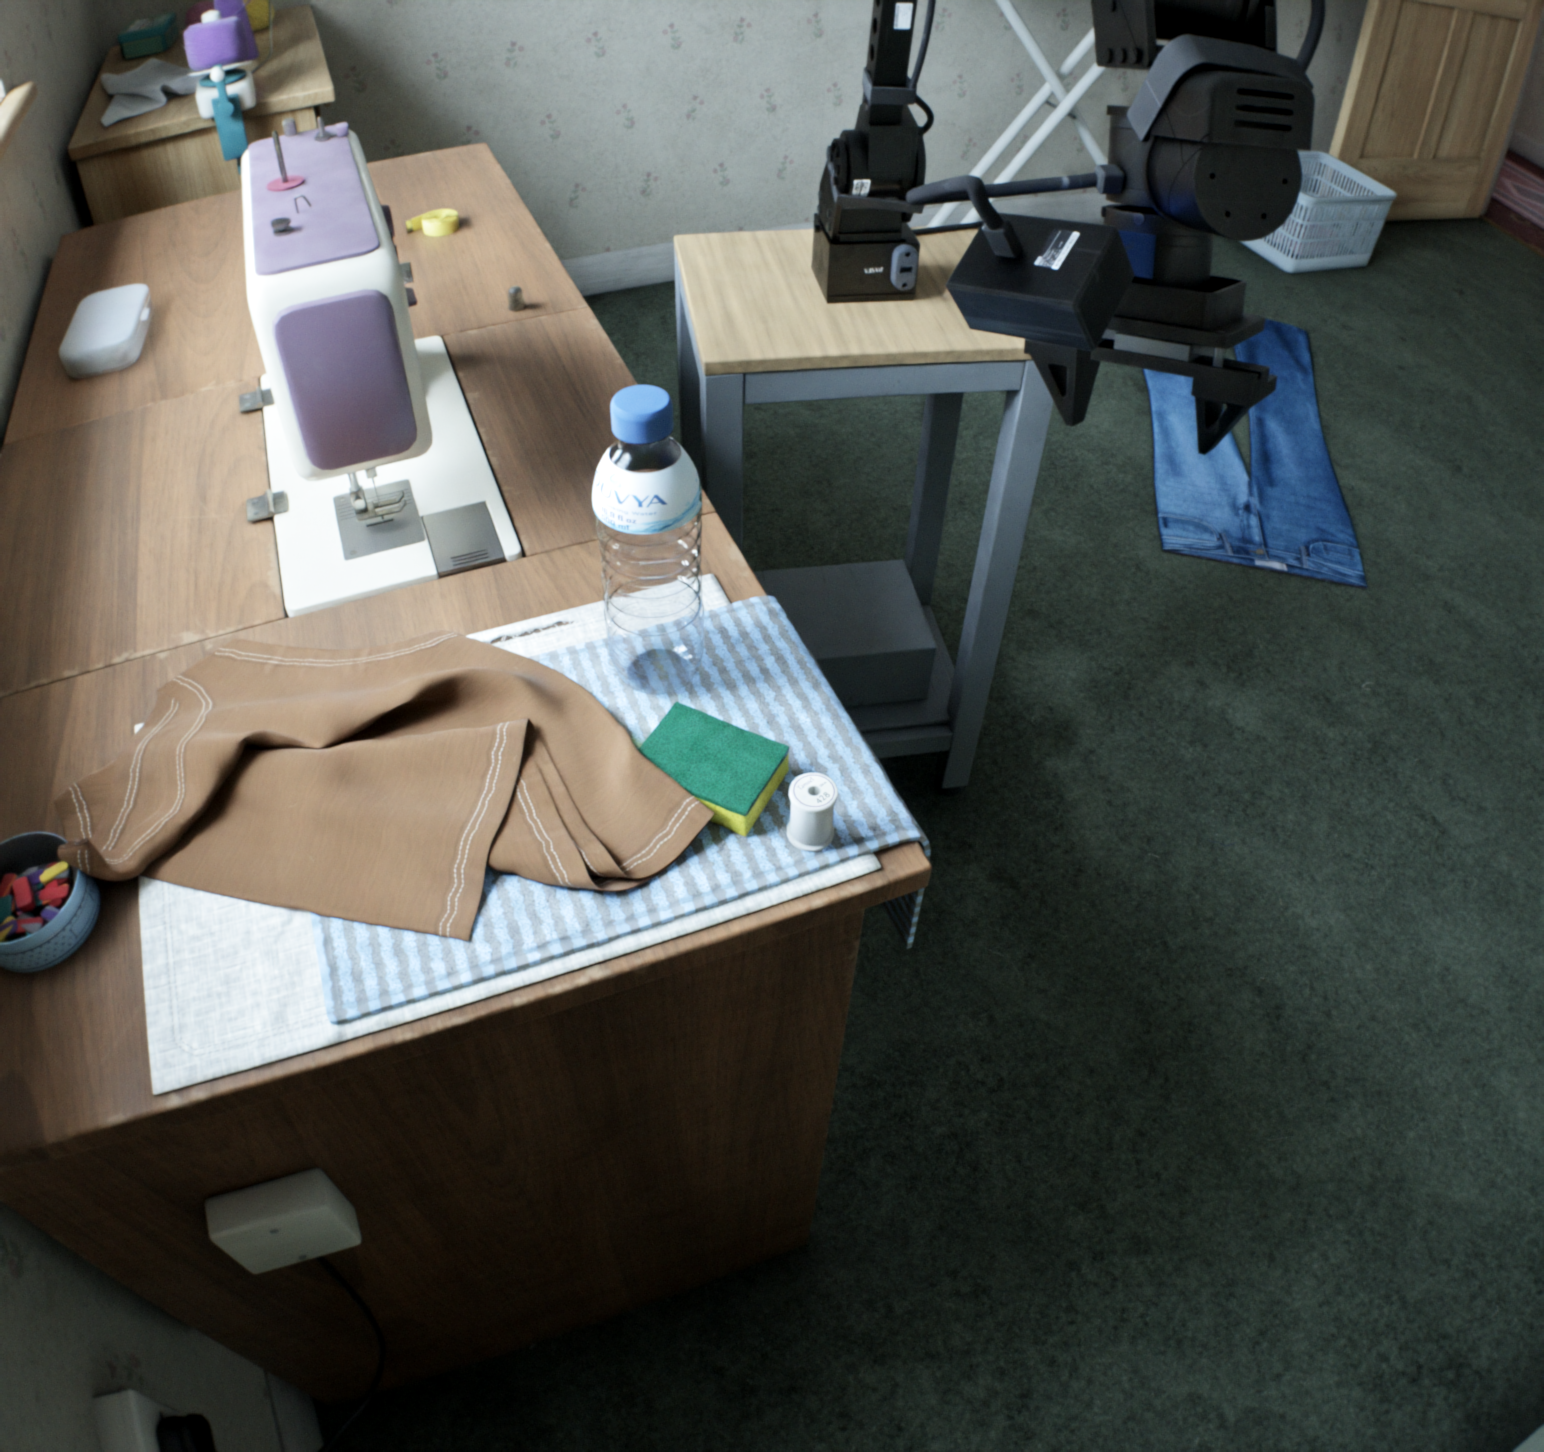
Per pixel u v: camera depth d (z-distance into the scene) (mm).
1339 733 1744
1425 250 3227
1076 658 1844
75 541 844
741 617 787
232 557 831
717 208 2668
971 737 1545
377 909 612
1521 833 1604
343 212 725
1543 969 1432
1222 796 1648
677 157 2533
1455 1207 1199
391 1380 1032
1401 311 2873
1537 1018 1377
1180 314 520
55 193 1363
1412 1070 1332
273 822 650
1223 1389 1069
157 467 915
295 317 666
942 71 2614
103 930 600
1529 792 1663
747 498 2117
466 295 1131
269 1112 588
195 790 647
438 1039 578
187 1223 645
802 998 736
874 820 668
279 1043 558
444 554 832
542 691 720
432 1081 630
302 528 852
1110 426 2341
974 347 1097
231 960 591
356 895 617
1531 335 2865
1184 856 1570
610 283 2686
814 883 641
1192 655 1858
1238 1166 1251
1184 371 528
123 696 727
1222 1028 1381
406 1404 1045
